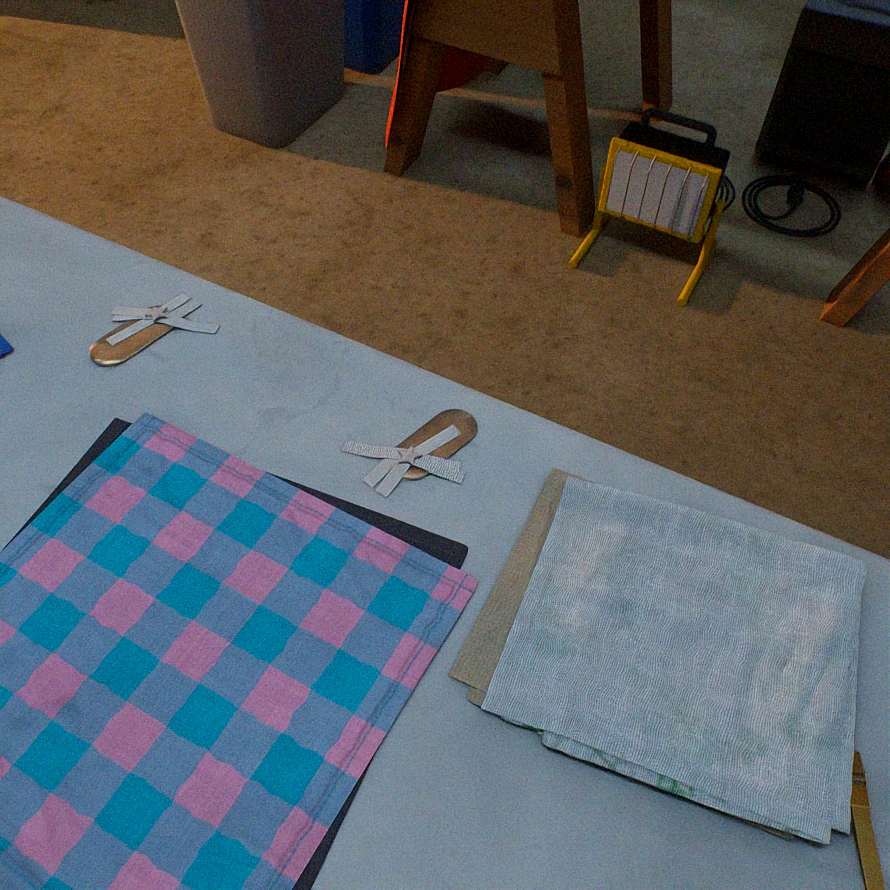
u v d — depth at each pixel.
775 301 1.633
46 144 1.905
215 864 0.338
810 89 1.759
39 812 0.348
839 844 0.349
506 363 1.523
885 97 1.702
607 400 1.474
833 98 1.750
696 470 1.386
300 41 1.788
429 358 1.527
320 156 1.895
